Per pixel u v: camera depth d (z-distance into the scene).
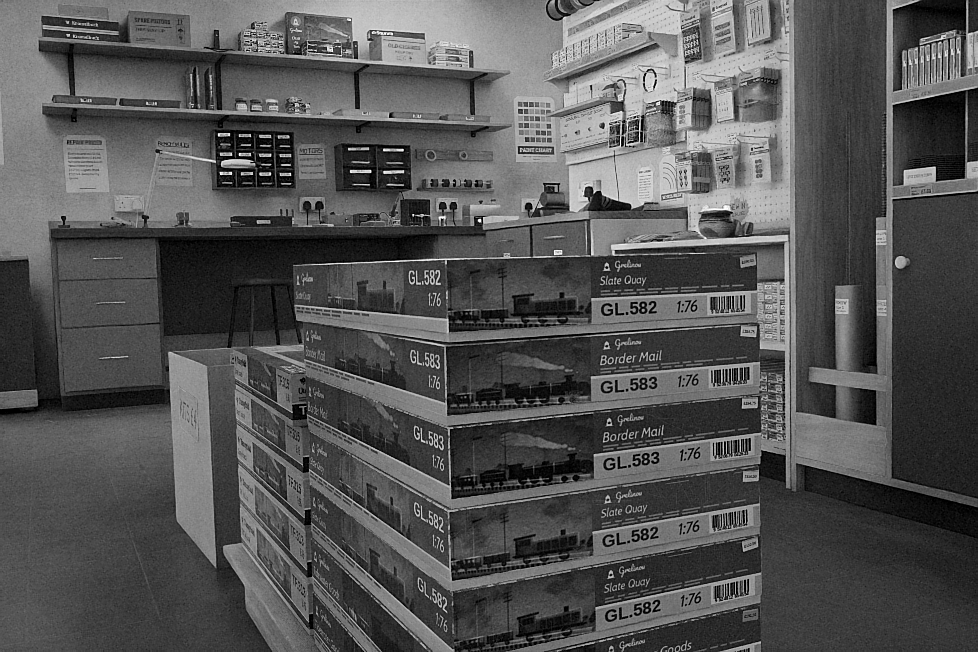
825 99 2.553
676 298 0.948
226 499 2.043
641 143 3.608
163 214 5.174
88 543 2.259
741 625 1.003
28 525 2.437
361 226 4.969
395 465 0.977
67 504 2.652
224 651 1.594
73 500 2.697
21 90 4.845
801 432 2.546
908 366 2.219
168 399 4.819
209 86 5.062
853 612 1.694
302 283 1.237
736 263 0.981
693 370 0.958
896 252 2.233
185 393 2.229
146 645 1.628
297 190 5.486
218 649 1.603
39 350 4.941
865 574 1.895
